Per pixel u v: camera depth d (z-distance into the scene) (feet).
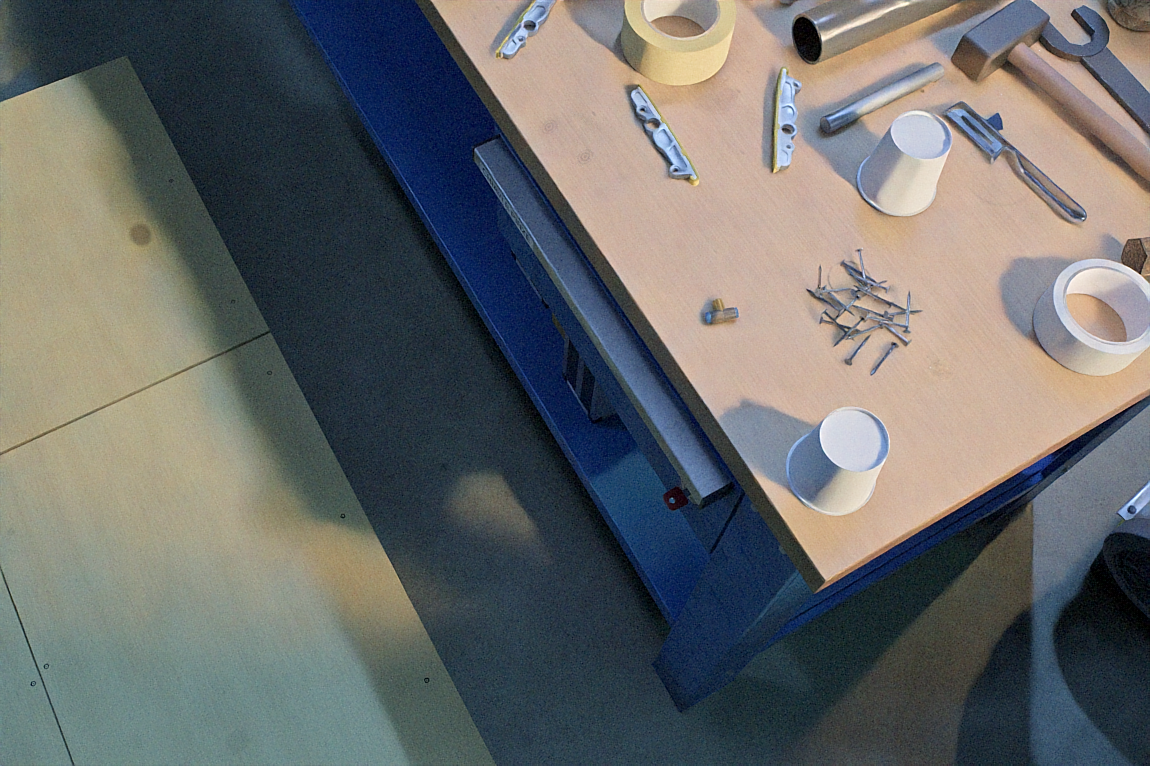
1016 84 3.901
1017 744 5.739
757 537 3.538
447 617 5.897
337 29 6.653
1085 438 5.171
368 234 6.906
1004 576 6.126
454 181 6.214
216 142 7.157
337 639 5.402
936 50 3.953
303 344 6.558
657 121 3.746
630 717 5.715
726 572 3.989
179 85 7.342
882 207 3.628
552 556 6.066
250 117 7.254
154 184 6.491
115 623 5.389
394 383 6.474
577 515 6.173
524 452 6.322
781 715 5.752
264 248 6.830
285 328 6.599
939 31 3.993
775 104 3.795
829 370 3.382
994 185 3.708
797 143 3.749
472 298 5.986
